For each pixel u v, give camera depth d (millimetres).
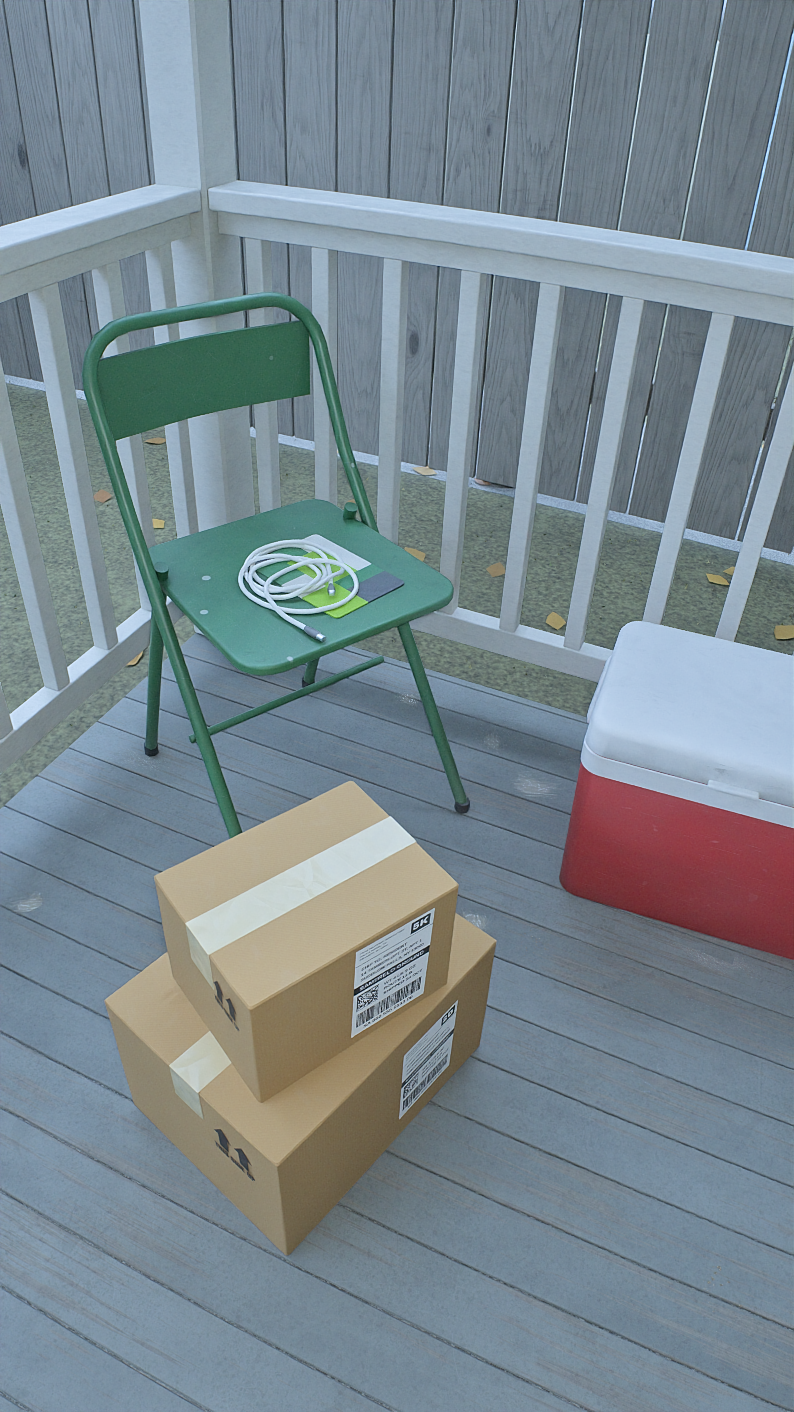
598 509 1547
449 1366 1001
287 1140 957
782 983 1411
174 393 1401
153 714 1653
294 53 2192
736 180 1969
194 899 972
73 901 1483
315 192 1474
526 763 1779
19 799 1652
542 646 1747
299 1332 1022
